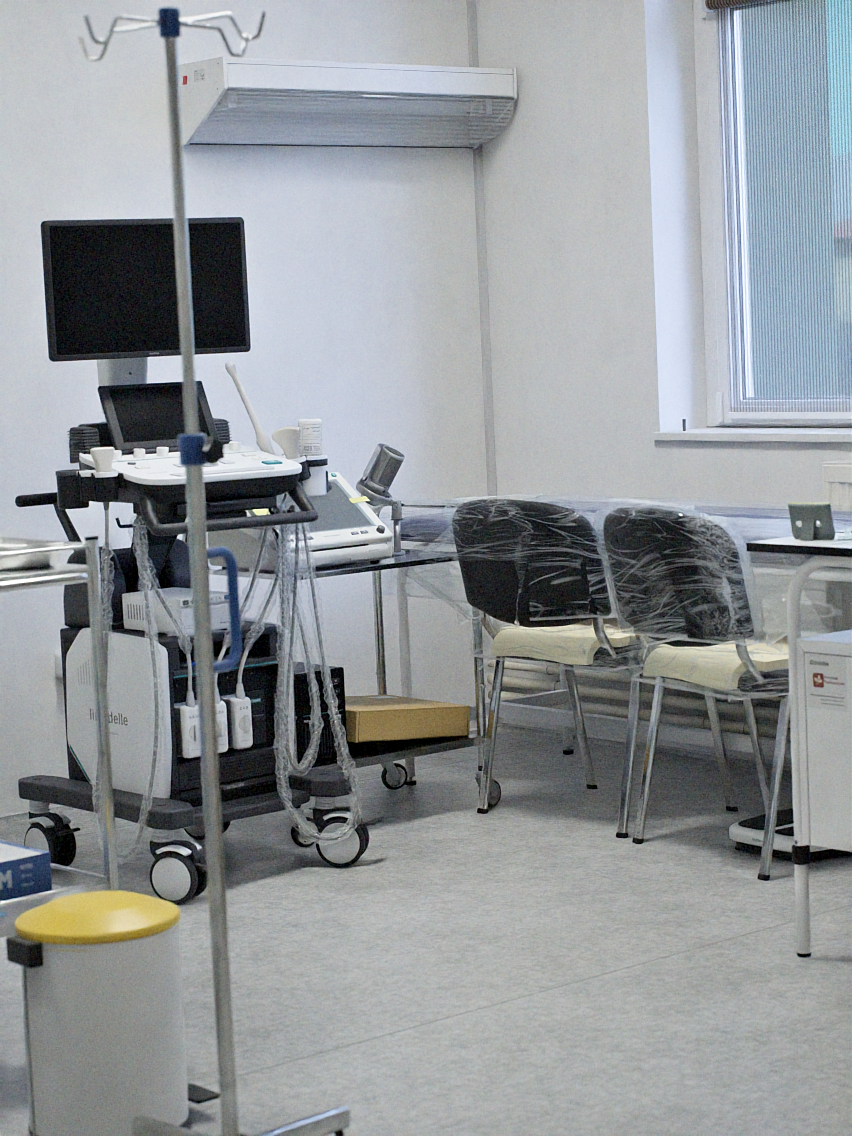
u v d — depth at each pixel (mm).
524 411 7471
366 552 6188
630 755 6022
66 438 6631
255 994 4747
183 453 3393
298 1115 4004
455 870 5744
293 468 5636
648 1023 4435
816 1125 3841
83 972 3781
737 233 7004
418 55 7342
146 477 5464
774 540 4814
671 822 6175
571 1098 4028
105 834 4252
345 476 7243
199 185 6865
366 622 7320
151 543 5848
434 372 7441
